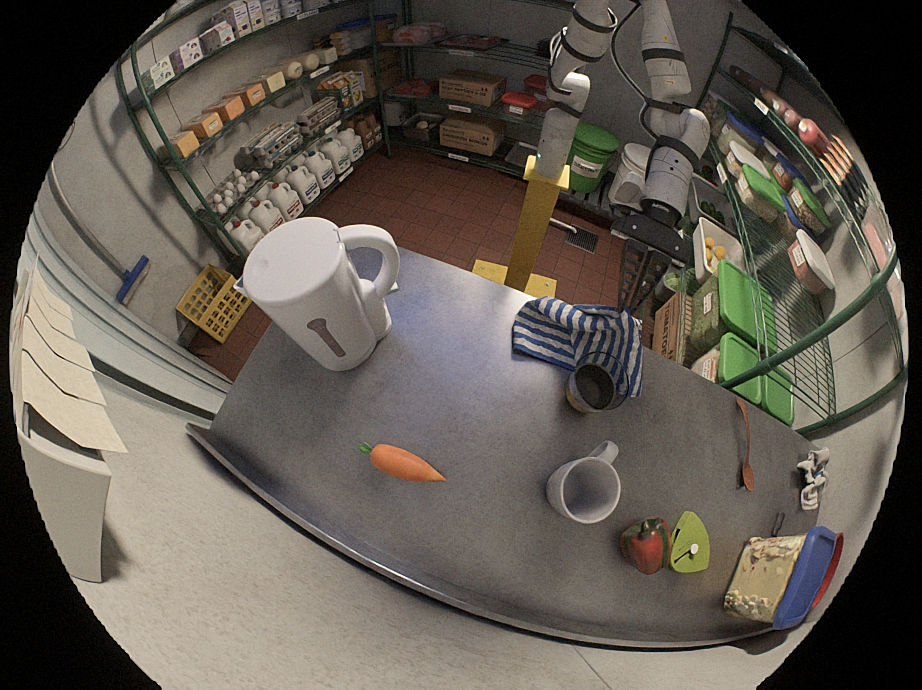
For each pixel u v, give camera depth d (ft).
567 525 1.319
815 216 1.663
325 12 3.320
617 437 1.496
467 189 6.386
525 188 6.483
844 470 1.010
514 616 1.006
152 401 1.210
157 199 2.949
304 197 5.231
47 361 0.184
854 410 1.060
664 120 1.095
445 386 1.593
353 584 0.914
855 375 1.175
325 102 4.333
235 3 1.332
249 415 1.485
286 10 2.220
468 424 1.518
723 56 2.294
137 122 1.752
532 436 1.499
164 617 0.229
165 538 0.465
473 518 1.335
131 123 1.690
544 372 1.636
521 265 3.980
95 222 1.949
